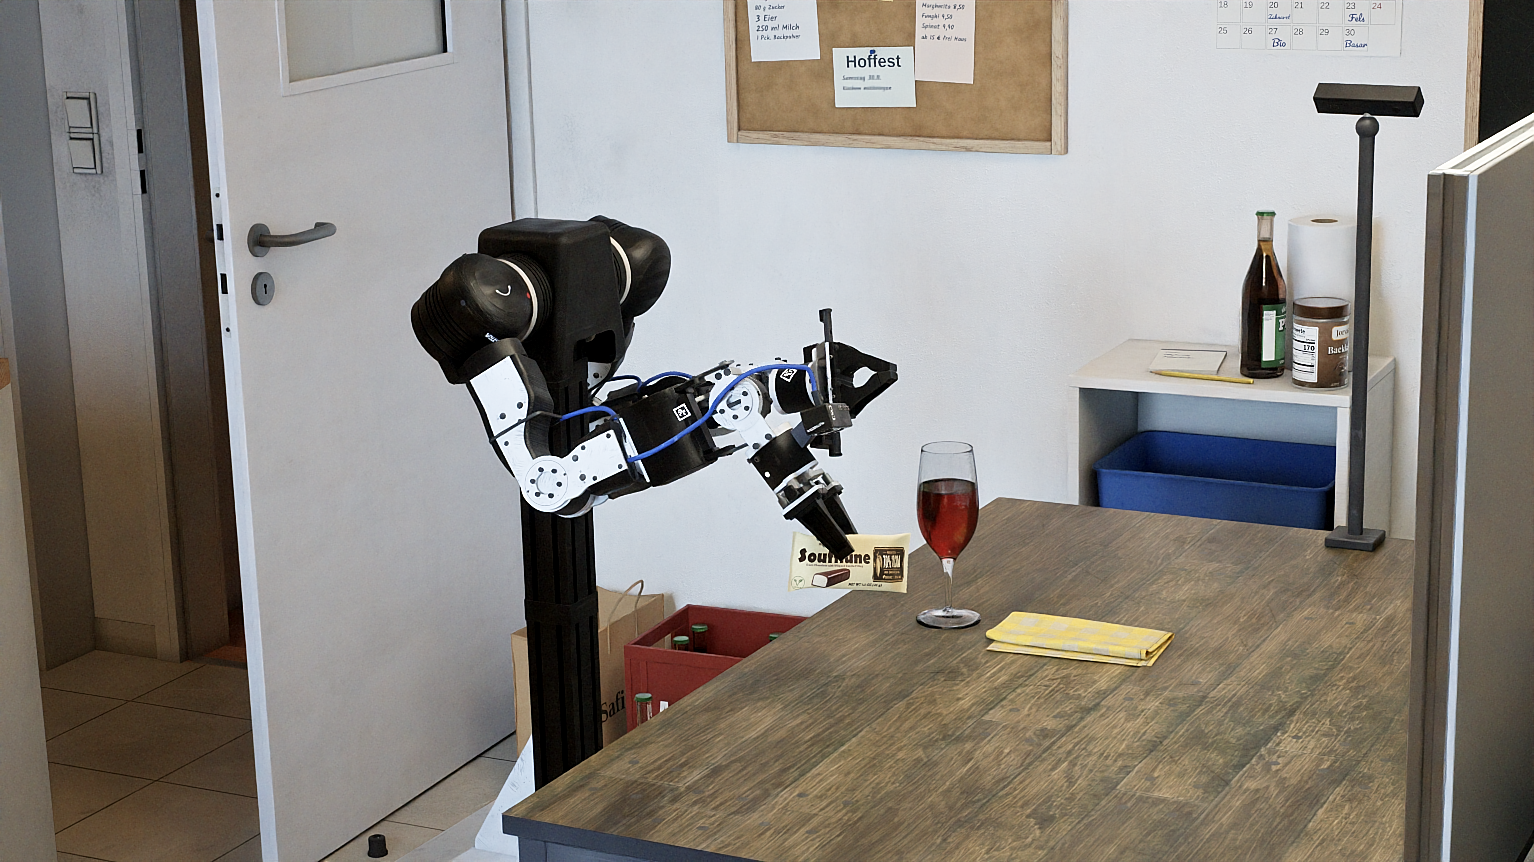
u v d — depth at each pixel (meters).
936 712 2.633
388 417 4.423
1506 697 2.130
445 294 2.766
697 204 4.622
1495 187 1.917
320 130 4.172
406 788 4.568
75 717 5.076
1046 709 2.633
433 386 4.550
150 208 5.174
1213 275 4.235
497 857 3.113
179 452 5.300
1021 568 3.113
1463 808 2.014
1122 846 2.287
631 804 2.413
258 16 3.995
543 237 2.874
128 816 4.567
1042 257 4.358
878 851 2.290
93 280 5.268
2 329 5.192
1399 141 4.053
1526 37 3.917
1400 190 4.070
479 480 4.721
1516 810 2.215
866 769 2.484
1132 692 2.676
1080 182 4.298
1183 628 2.875
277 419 4.123
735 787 2.447
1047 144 4.284
